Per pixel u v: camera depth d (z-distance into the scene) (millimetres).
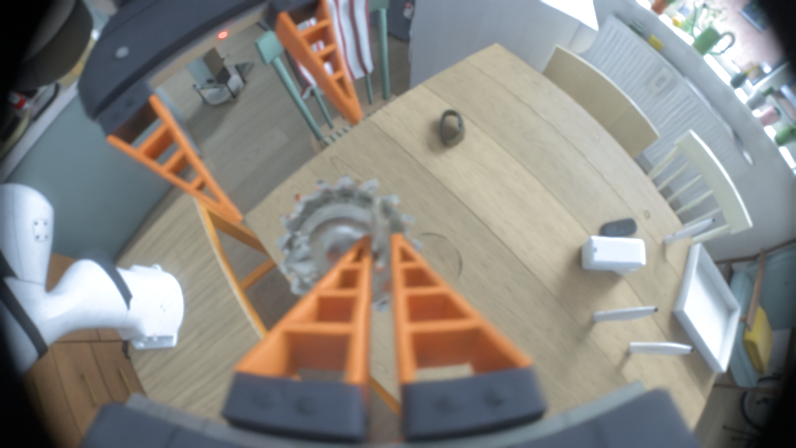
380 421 984
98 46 55
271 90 1529
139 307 306
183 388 362
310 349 66
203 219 488
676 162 1106
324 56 119
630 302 442
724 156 785
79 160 649
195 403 355
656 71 897
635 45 904
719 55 650
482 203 499
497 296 447
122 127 71
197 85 1346
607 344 415
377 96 948
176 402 349
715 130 769
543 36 715
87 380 478
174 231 466
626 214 506
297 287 168
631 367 395
